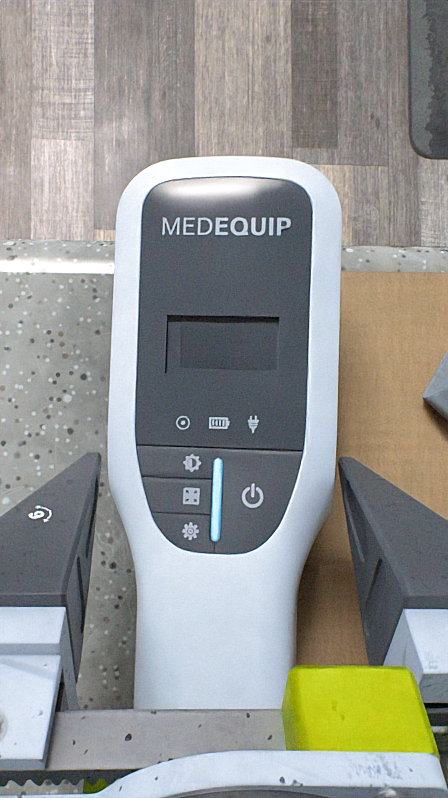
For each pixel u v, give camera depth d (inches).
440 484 9.13
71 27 45.87
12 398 8.92
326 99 47.06
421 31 47.60
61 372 8.99
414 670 4.98
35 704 4.62
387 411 9.14
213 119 46.30
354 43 47.47
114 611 8.86
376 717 4.28
